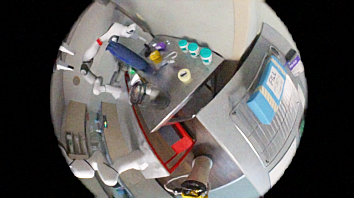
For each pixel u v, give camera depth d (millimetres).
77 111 627
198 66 308
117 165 213
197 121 1077
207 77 287
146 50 557
